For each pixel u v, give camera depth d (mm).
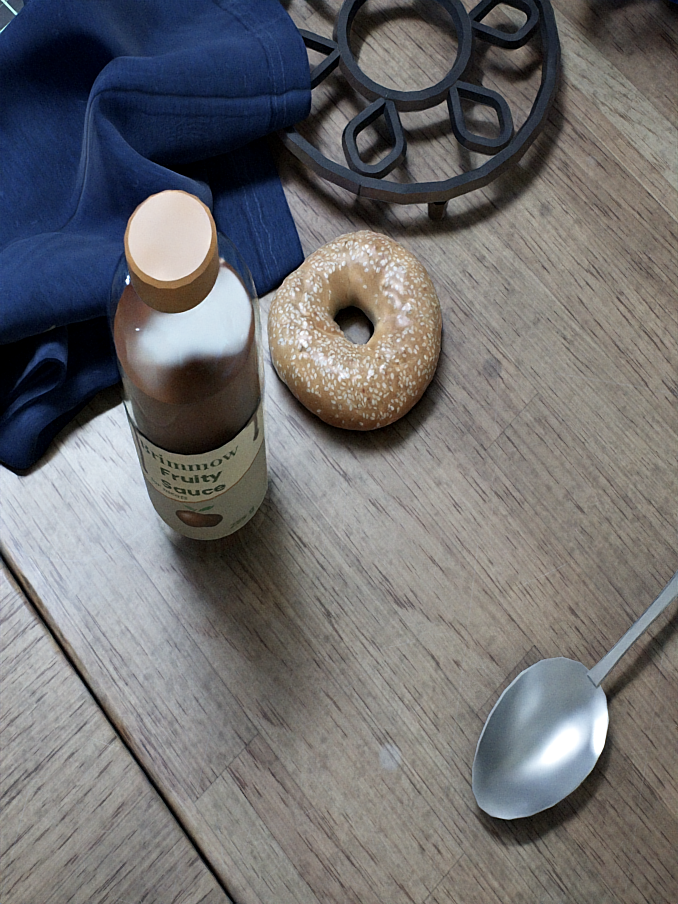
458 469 571
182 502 498
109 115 582
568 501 565
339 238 592
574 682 526
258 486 519
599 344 593
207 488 485
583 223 617
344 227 617
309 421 579
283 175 628
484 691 534
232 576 553
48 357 550
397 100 618
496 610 547
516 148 608
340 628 544
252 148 628
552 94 621
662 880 505
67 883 506
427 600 549
